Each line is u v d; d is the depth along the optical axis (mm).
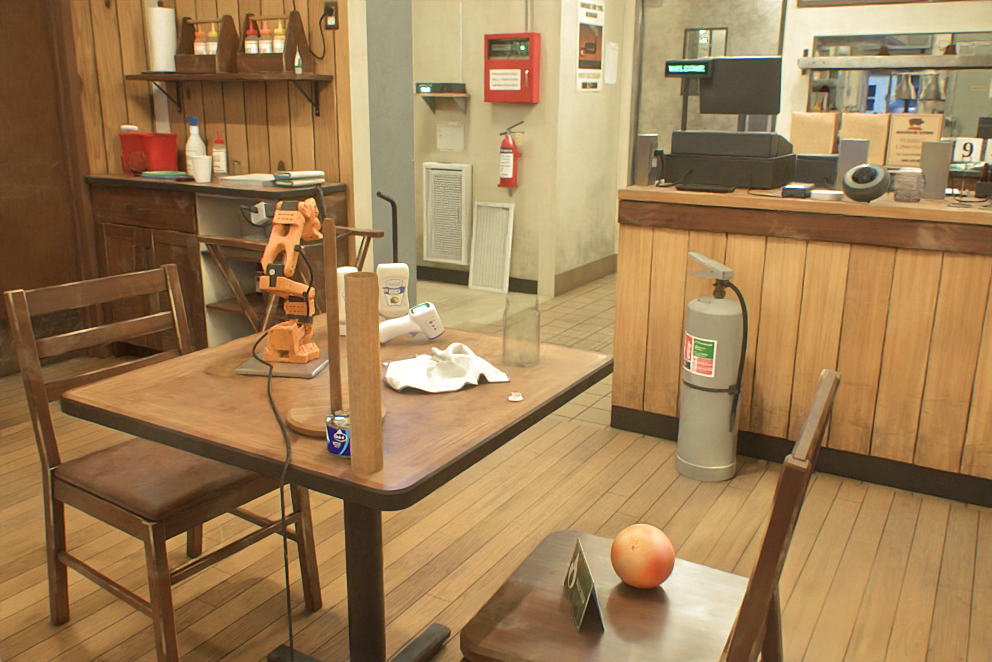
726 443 2883
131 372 1615
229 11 3882
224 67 3758
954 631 2095
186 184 3619
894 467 2862
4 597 2196
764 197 2874
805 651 2012
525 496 2787
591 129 5780
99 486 1831
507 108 5503
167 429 1345
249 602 2185
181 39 3851
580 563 1402
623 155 6222
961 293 2636
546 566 1524
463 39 5556
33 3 3761
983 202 2791
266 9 3768
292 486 2068
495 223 5708
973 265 2603
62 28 3806
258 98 3908
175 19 4067
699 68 3141
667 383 3211
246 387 1537
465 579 2300
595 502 2751
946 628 2106
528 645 1303
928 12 5057
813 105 12746
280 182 3540
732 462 2930
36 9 3776
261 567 2349
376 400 1166
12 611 2137
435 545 2475
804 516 2671
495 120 5567
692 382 2862
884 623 2124
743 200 2891
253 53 3597
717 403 2835
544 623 1358
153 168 4000
